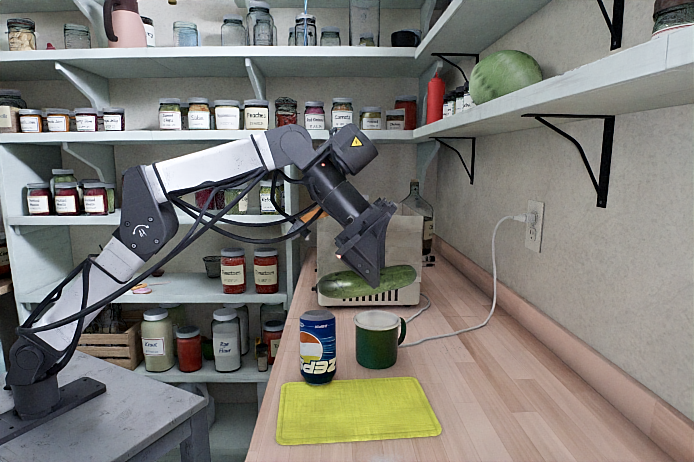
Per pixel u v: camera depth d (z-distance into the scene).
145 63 1.458
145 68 1.537
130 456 0.569
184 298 1.523
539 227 0.897
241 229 1.844
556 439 0.561
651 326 0.577
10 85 1.701
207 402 1.757
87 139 1.410
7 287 1.533
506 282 1.089
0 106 1.427
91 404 0.671
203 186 0.579
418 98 1.761
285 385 0.700
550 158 0.859
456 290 1.230
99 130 1.545
